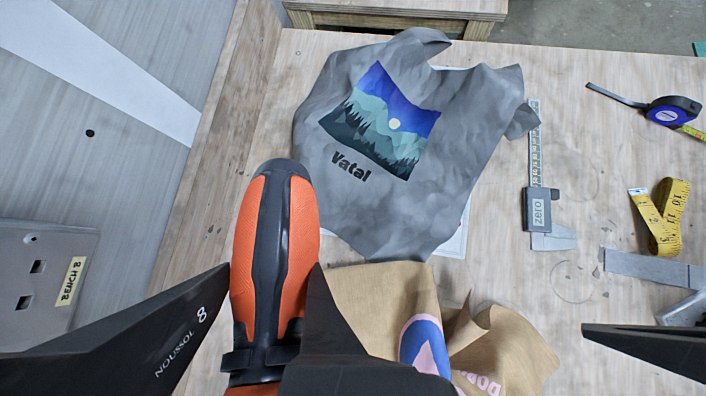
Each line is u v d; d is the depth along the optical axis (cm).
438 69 44.0
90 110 23.1
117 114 25.3
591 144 39.0
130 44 25.5
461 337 30.0
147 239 30.4
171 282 32.2
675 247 32.9
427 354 29.2
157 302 8.7
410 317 33.4
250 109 42.9
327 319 7.8
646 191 36.3
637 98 39.7
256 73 43.0
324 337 7.0
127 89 25.8
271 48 46.3
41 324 18.1
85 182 23.6
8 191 19.0
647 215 35.0
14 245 16.2
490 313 35.3
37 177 20.4
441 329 31.0
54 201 21.6
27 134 19.5
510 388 31.8
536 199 36.8
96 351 6.7
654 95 39.6
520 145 40.0
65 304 19.3
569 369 33.5
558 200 37.8
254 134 45.1
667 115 36.8
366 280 36.3
